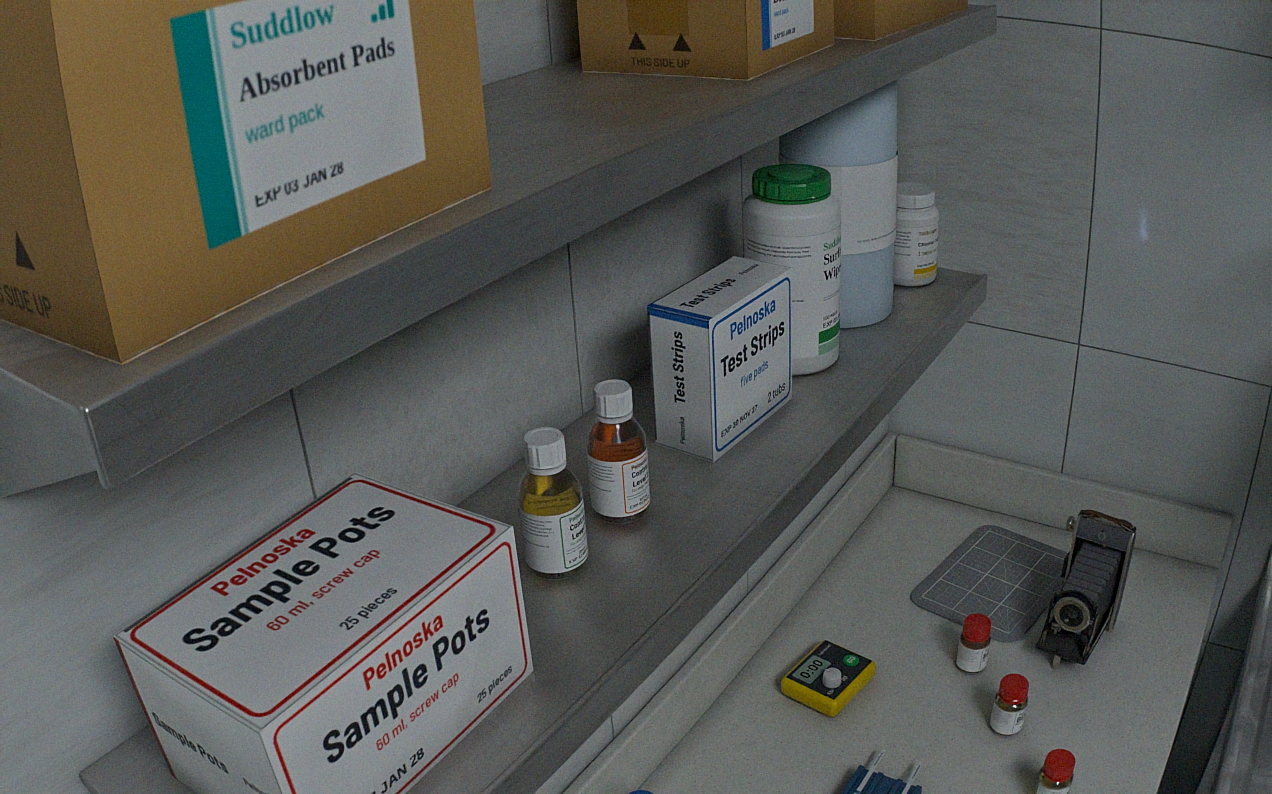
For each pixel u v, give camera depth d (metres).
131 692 0.613
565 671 0.664
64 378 0.356
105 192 0.342
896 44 0.842
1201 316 1.329
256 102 0.390
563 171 0.541
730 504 0.822
